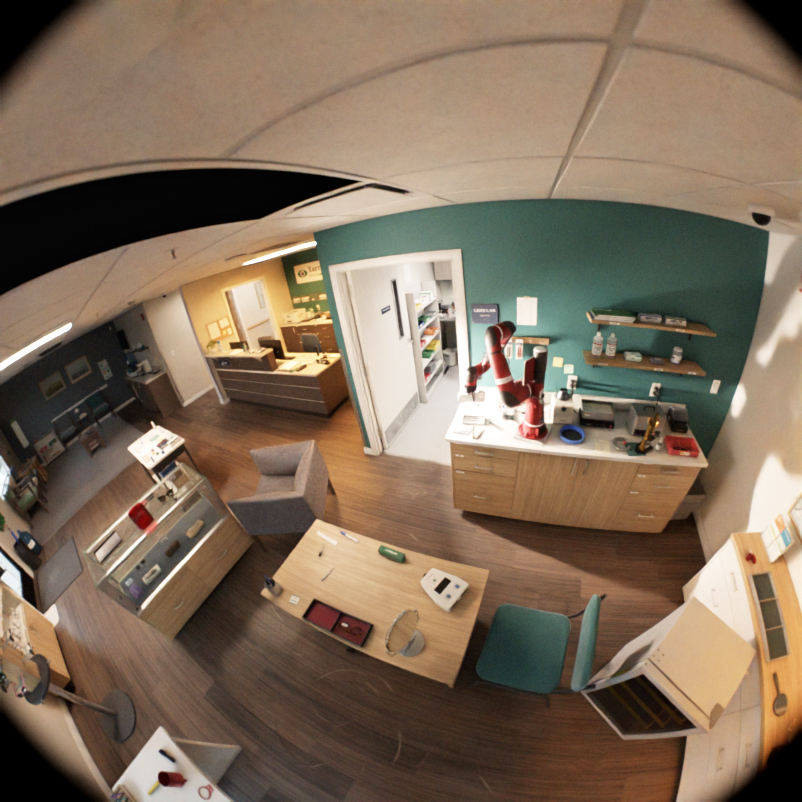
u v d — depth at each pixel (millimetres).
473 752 838
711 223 1058
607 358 1738
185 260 1422
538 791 524
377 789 661
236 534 2105
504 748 825
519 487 2031
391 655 880
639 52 114
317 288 6082
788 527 657
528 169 774
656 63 119
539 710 987
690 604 723
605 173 707
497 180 979
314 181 694
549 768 638
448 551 2166
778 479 844
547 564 1886
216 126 241
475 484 2186
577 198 1399
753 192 382
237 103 209
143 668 1094
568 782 519
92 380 5168
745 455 1232
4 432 2681
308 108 278
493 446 1898
